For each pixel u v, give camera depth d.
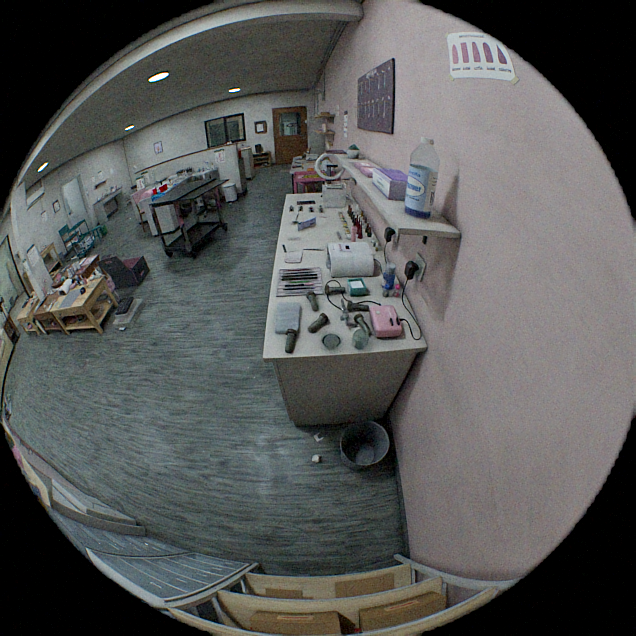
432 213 0.657
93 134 2.283
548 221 0.258
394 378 1.036
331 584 0.535
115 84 0.826
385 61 0.655
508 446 0.369
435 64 0.362
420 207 0.588
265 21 0.593
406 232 0.573
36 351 1.655
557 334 0.270
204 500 1.018
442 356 0.739
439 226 0.587
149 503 0.922
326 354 0.843
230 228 3.347
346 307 1.003
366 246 1.156
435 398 0.777
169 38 0.414
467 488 0.485
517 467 0.317
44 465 0.537
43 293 1.806
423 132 0.625
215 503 1.015
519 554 0.147
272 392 1.560
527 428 0.321
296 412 1.238
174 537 0.795
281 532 0.924
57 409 1.206
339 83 1.756
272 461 1.232
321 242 1.385
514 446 0.348
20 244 1.101
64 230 3.487
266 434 1.353
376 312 0.904
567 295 0.242
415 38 0.339
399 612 0.205
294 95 5.195
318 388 1.050
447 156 0.539
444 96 0.422
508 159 0.309
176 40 0.476
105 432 1.206
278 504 1.046
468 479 0.494
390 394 1.154
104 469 0.993
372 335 0.897
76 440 1.072
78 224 3.219
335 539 0.893
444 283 0.706
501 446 0.394
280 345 0.874
